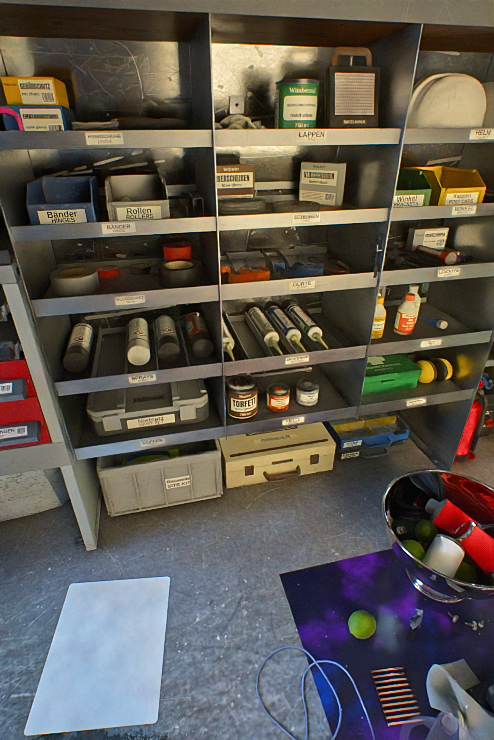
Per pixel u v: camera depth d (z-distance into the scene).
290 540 1.309
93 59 0.973
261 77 1.072
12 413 0.992
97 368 1.155
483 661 1.004
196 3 0.724
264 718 0.910
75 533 1.339
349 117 0.966
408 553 1.000
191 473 1.380
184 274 1.057
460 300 1.404
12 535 1.335
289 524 1.363
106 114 1.045
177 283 1.065
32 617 1.106
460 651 1.024
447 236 1.427
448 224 1.415
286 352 1.230
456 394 1.388
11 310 0.875
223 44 1.012
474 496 1.222
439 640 1.046
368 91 0.958
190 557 1.259
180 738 0.881
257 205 1.017
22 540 1.318
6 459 1.052
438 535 1.125
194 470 1.376
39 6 0.703
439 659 1.008
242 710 0.923
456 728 0.875
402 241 1.436
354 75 0.943
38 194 1.001
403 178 1.196
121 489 1.344
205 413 1.278
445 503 1.192
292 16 0.765
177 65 1.017
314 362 1.187
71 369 1.122
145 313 1.372
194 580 1.194
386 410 1.350
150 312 1.374
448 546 1.082
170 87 1.041
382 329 1.295
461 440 1.554
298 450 1.490
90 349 1.191
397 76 0.914
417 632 1.063
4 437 0.984
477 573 1.130
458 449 1.577
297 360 1.169
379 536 1.319
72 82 0.991
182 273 1.054
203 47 0.823
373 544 1.294
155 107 1.060
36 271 0.993
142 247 1.259
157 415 1.225
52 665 1.004
